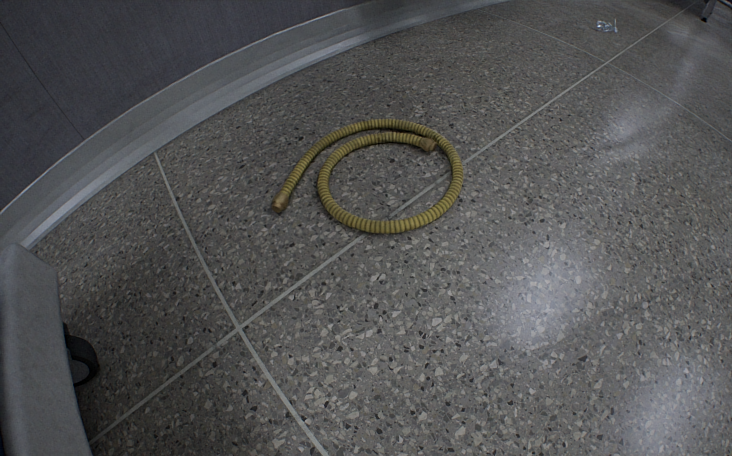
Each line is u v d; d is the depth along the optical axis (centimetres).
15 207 42.6
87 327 37.0
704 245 38.7
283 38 66.3
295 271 40.9
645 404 28.1
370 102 60.8
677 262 37.6
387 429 30.0
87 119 46.8
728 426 24.0
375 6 75.6
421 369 33.4
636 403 28.3
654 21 104.6
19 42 28.8
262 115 61.4
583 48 76.9
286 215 46.1
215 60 59.4
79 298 39.8
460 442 28.8
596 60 72.6
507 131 54.3
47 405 15.6
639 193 45.2
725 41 106.7
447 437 29.2
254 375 33.6
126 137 55.1
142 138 57.6
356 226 42.8
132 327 37.1
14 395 13.2
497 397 31.0
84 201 52.6
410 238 42.7
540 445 27.7
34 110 37.4
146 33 45.4
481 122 55.8
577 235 41.4
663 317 33.5
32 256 23.2
